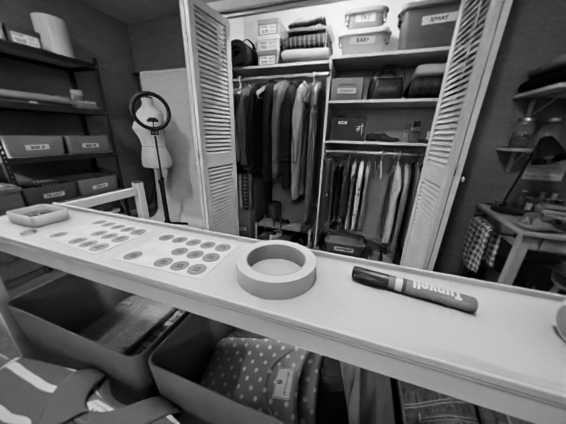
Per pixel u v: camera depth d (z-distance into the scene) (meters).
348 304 0.249
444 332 0.216
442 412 0.437
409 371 0.192
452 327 0.222
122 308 0.666
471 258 1.401
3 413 0.345
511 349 0.200
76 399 0.358
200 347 0.504
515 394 0.169
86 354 0.426
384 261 2.133
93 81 2.598
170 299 0.273
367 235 2.680
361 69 2.137
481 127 1.423
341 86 1.917
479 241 1.359
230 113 1.961
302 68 2.150
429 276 0.301
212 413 0.348
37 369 0.406
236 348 0.506
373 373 0.455
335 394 0.464
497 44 1.020
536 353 0.197
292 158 2.100
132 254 0.338
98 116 2.694
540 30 1.215
